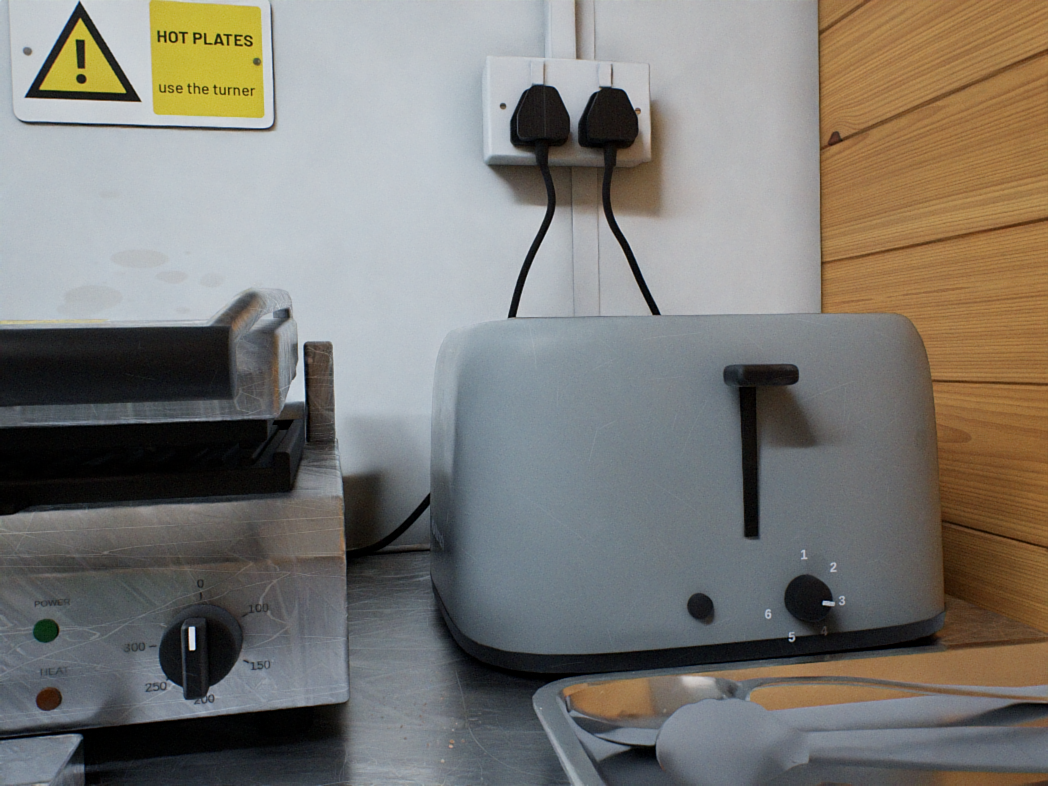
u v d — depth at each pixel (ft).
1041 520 2.004
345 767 1.230
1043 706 1.373
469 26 2.605
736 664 1.430
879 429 1.616
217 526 1.274
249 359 1.347
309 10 2.511
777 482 1.566
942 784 1.135
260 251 2.501
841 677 1.324
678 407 1.532
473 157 2.618
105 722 1.214
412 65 2.574
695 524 1.535
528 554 1.516
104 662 1.212
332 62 2.528
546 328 1.538
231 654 1.195
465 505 1.617
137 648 1.219
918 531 1.648
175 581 1.228
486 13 2.614
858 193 2.652
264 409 1.343
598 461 1.507
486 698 1.466
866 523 1.605
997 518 2.136
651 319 1.555
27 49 2.351
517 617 1.524
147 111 2.421
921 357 1.685
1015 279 2.058
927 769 1.114
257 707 1.255
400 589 2.173
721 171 2.778
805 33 2.824
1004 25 2.070
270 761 1.254
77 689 1.206
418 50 2.576
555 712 1.253
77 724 1.207
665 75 2.732
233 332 1.117
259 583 1.251
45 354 1.017
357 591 2.163
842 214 2.737
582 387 1.509
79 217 2.403
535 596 1.513
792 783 1.146
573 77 2.535
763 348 1.574
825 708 1.383
